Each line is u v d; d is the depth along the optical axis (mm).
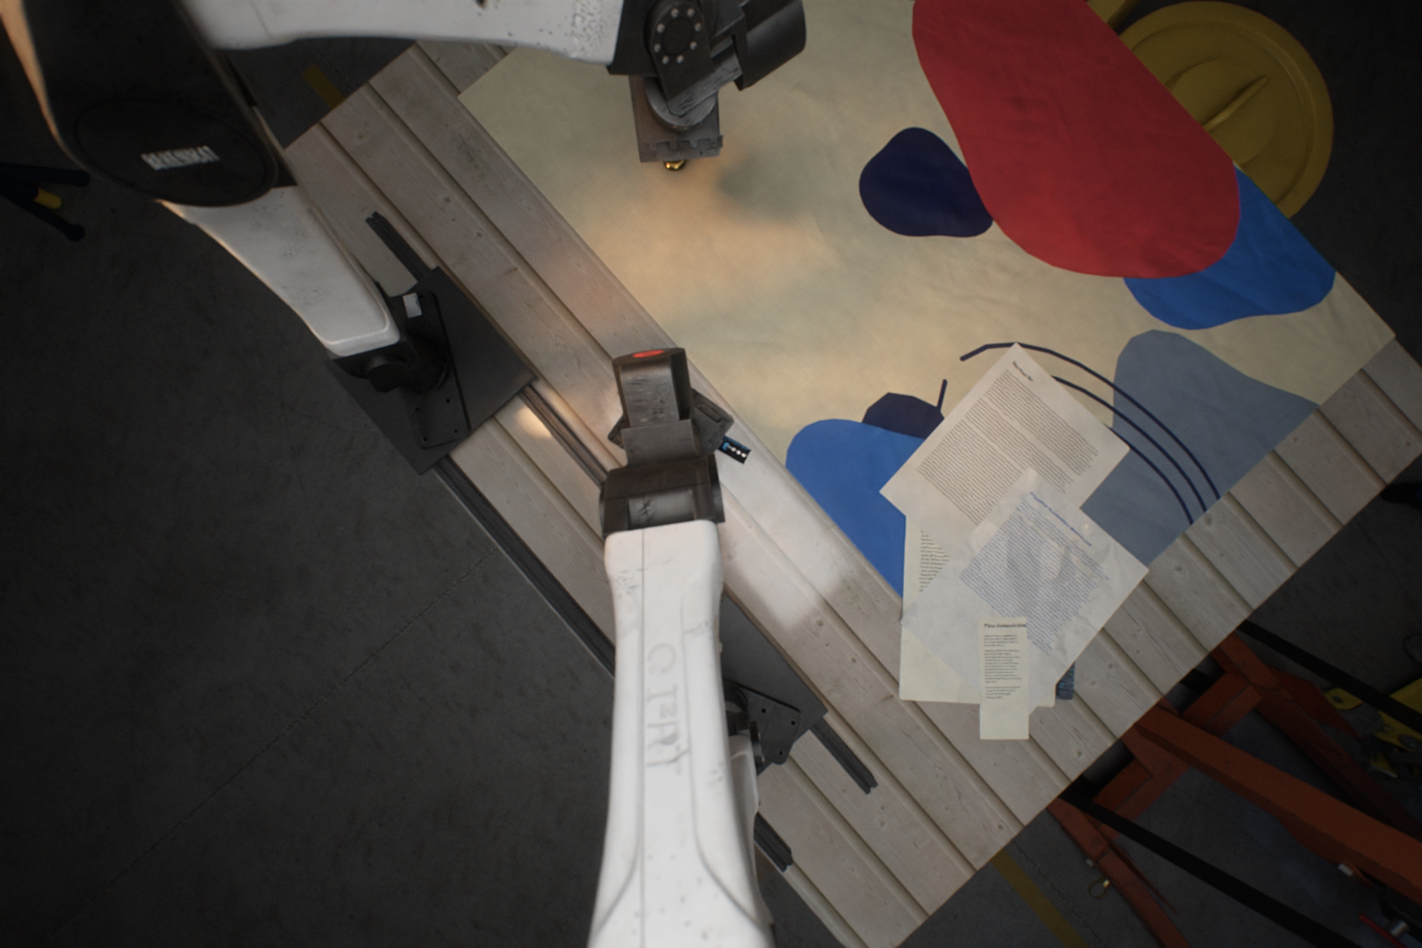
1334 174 1451
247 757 1349
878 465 567
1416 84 1464
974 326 575
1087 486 568
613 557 228
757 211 577
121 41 148
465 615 1371
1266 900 745
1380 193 1450
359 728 1356
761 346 571
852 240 577
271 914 1334
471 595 1374
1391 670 1394
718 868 142
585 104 580
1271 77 857
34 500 1371
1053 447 569
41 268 1397
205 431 1383
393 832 1346
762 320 572
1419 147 1457
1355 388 578
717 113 411
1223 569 568
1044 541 563
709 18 252
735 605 534
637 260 573
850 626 561
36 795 1339
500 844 1348
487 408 539
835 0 589
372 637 1366
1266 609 1397
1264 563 569
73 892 1330
